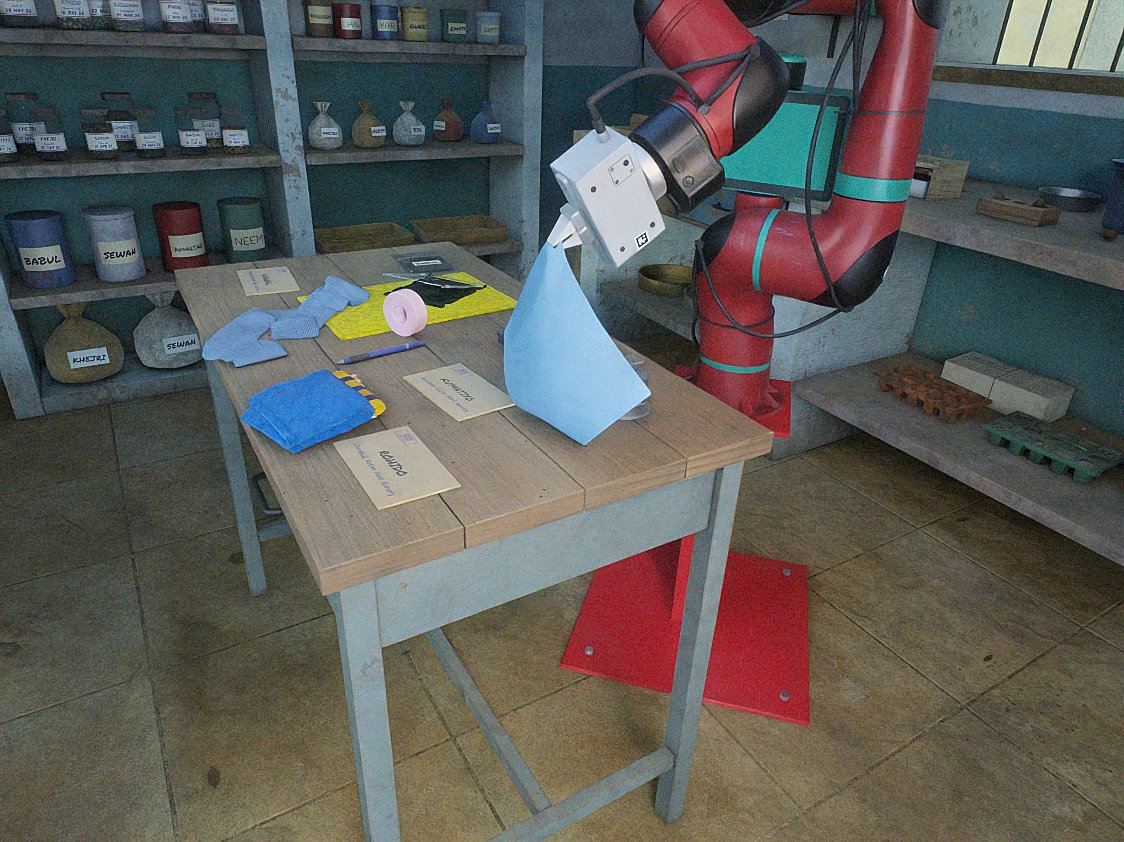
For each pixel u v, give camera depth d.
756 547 1.976
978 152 2.185
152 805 1.264
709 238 1.248
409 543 0.702
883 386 2.201
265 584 1.727
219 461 2.239
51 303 2.308
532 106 2.886
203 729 1.402
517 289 1.388
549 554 0.857
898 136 1.048
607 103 3.400
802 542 2.002
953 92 2.211
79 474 2.145
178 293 2.790
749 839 1.256
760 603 1.761
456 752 1.381
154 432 2.376
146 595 1.715
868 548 1.990
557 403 0.856
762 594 1.789
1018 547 2.022
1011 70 2.062
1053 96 1.989
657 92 3.318
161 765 1.332
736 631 1.675
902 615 1.763
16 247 2.287
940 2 0.994
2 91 2.295
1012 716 1.510
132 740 1.375
